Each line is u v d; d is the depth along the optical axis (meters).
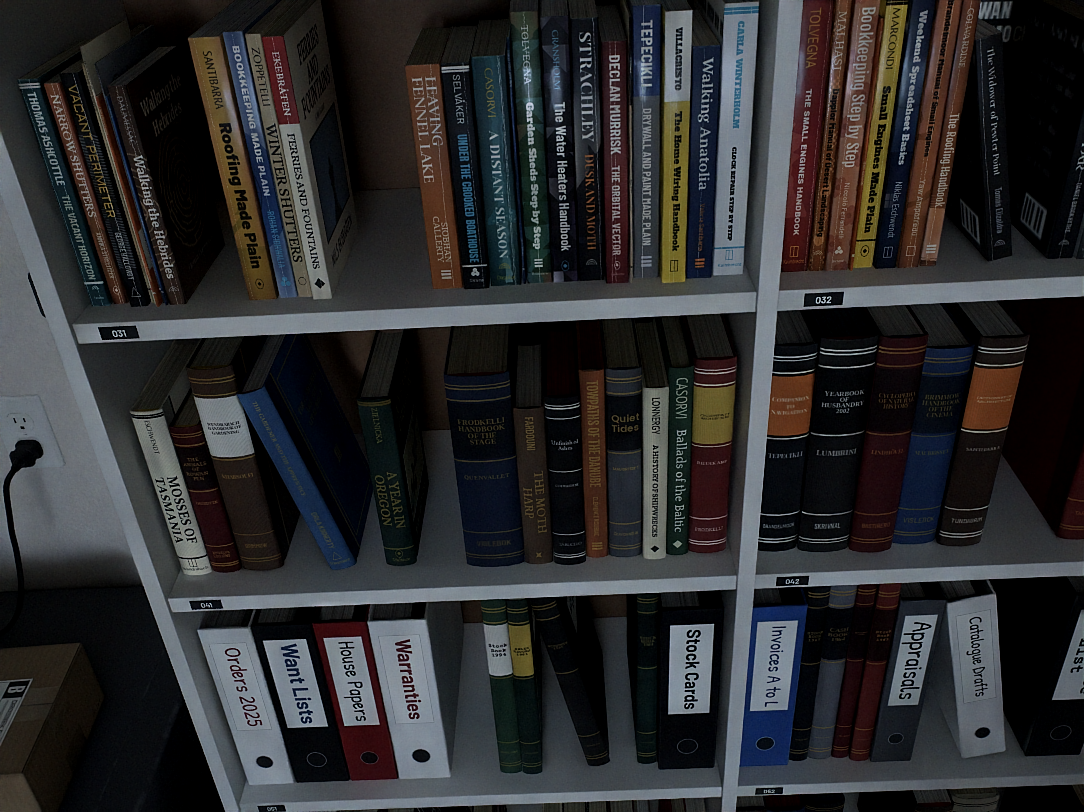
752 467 0.961
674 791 1.235
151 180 0.839
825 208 0.860
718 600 1.133
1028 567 1.037
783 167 0.800
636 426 0.985
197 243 0.937
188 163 0.923
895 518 1.043
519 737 1.236
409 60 0.809
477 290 0.895
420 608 1.203
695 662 1.152
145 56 0.886
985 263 0.887
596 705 1.251
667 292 0.872
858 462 1.007
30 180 0.823
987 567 1.037
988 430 0.980
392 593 1.054
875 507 1.028
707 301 0.869
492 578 1.058
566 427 0.972
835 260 0.885
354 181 1.119
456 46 0.836
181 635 1.091
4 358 1.268
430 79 0.801
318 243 0.867
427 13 1.023
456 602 1.400
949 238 0.936
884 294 0.866
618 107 0.807
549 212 0.942
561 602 1.152
